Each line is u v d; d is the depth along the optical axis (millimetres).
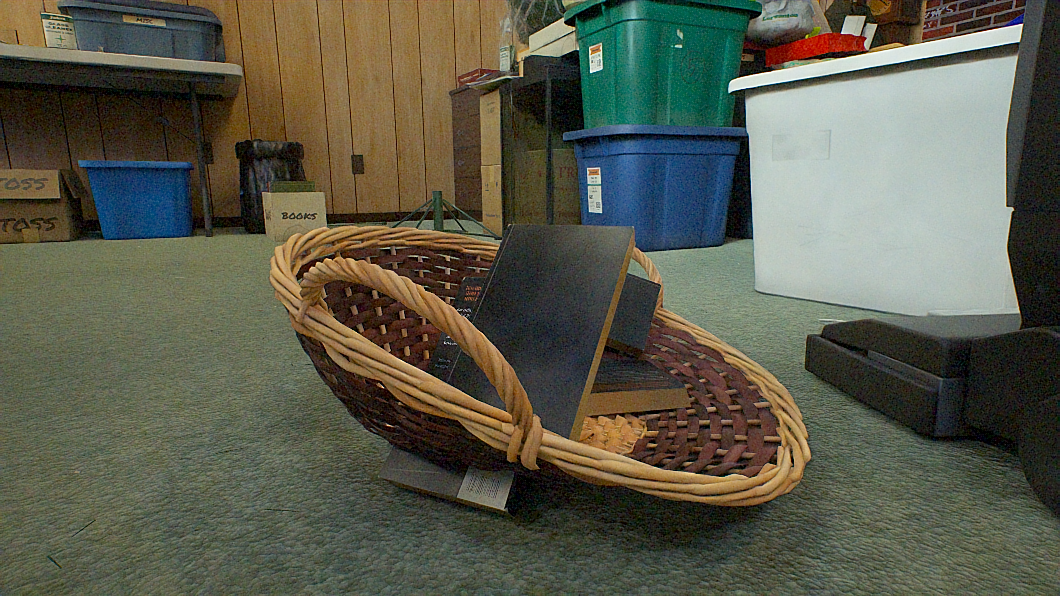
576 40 2069
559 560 370
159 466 503
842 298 1092
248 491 459
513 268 470
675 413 572
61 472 497
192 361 801
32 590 355
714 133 1964
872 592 342
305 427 577
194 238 2681
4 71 2599
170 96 3119
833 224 1082
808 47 2364
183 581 358
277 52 3382
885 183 999
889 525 407
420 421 338
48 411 632
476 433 311
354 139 3635
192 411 623
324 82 3512
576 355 403
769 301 1153
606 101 1958
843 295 1091
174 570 368
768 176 1169
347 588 348
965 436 545
